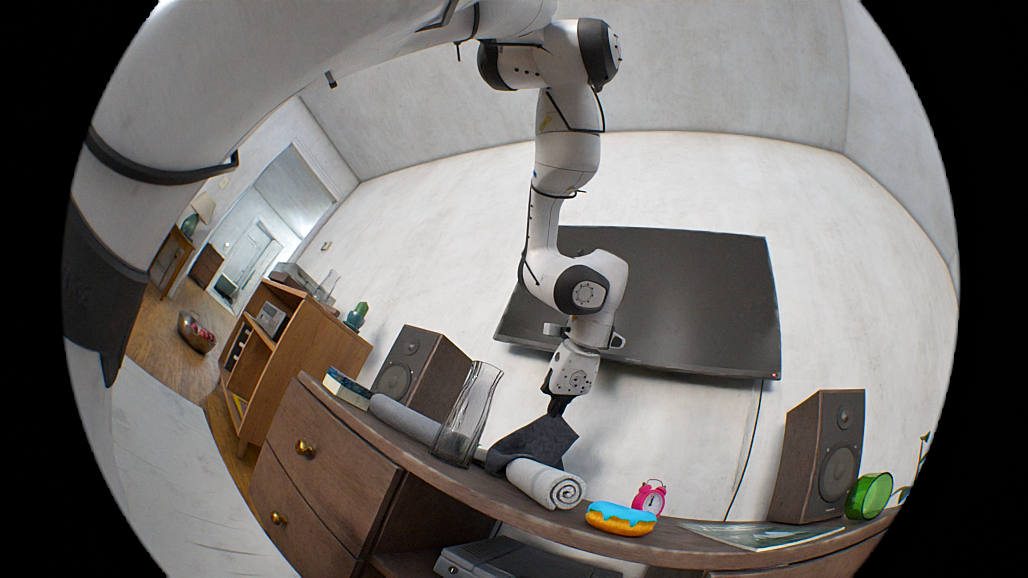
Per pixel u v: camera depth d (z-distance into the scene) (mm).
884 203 515
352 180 3065
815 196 817
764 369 554
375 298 1540
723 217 1000
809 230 763
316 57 74
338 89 2039
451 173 2157
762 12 554
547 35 291
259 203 4705
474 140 2187
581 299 492
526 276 577
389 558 293
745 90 1022
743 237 805
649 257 923
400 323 1335
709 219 1025
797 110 879
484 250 1420
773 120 1045
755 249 759
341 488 346
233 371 905
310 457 403
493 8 173
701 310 740
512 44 285
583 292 490
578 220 1306
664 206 1162
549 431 595
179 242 1194
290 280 1224
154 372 463
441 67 1684
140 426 57
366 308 1218
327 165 2735
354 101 2136
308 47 65
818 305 611
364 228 2206
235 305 4942
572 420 801
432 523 403
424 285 1435
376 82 1910
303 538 289
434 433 554
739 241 804
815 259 694
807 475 246
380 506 314
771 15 529
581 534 235
